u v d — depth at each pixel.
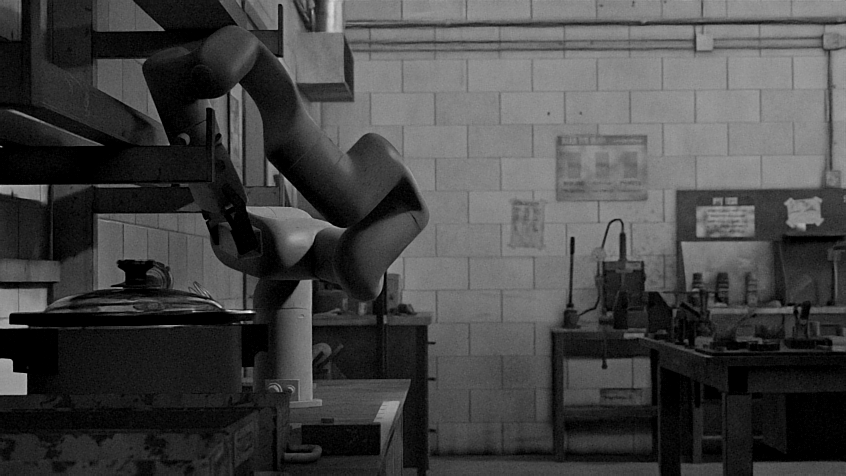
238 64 2.920
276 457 2.055
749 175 12.885
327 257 3.134
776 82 12.899
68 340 2.561
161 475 1.445
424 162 12.919
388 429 2.761
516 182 12.907
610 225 12.889
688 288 12.842
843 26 12.904
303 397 3.276
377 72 12.940
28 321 2.560
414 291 12.895
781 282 12.566
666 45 12.917
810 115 12.891
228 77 2.892
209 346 2.629
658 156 12.900
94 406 2.308
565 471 11.750
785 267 12.840
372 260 3.012
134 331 2.567
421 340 10.218
